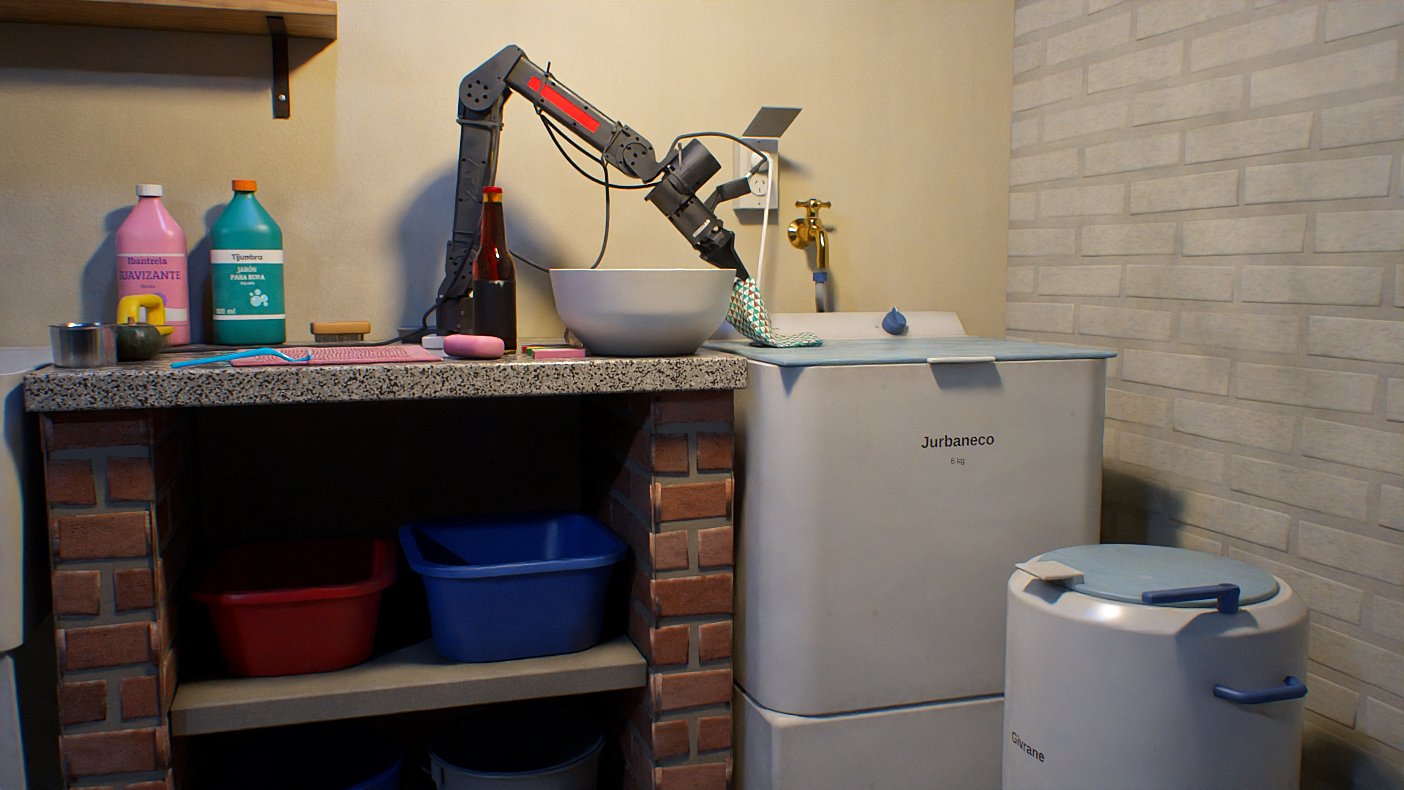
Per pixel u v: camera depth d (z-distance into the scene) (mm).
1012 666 1476
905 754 1694
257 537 2000
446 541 1947
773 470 1627
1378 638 1541
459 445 2083
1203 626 1307
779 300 2231
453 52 2011
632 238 2135
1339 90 1572
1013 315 2346
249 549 1856
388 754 1857
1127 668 1327
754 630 1694
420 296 2037
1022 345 1870
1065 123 2161
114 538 1447
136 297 1676
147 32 1872
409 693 1602
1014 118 2323
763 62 2173
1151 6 1924
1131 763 1335
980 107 2311
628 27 2093
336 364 1510
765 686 1670
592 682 1676
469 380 1522
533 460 2125
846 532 1630
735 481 1754
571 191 2094
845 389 1607
